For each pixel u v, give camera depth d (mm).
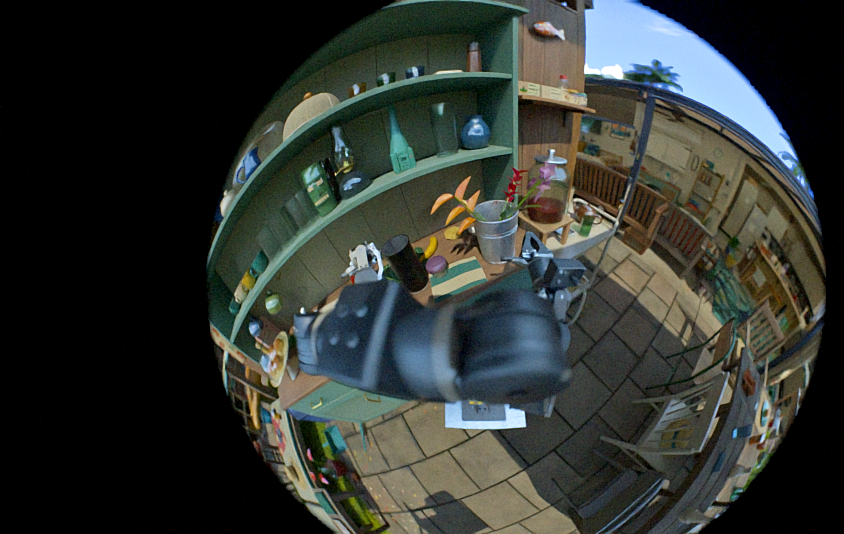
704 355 734
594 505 314
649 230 1890
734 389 335
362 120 276
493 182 738
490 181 753
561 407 1038
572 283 335
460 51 238
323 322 133
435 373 122
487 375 113
